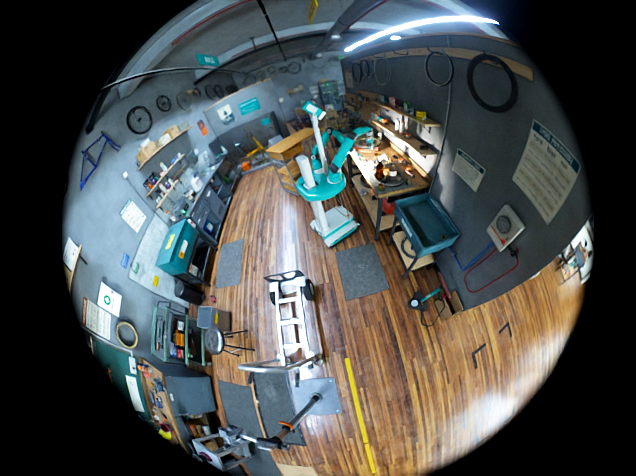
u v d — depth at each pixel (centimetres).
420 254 121.2
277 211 291.1
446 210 132.2
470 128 69.2
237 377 123.4
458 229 119.1
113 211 76.3
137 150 112.1
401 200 148.1
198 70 204.6
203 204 242.6
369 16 141.9
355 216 249.1
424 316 142.5
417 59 73.5
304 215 270.9
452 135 90.8
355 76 210.4
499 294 68.5
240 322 173.6
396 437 51.9
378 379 111.5
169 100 150.9
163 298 146.0
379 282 179.8
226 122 354.0
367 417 82.0
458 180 103.9
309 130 273.0
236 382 118.4
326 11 120.6
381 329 146.4
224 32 96.5
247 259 236.3
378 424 72.3
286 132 433.3
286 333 160.2
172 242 164.1
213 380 115.6
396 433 56.6
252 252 243.1
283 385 118.5
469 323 117.9
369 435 62.8
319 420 85.8
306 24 183.6
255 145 440.2
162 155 177.8
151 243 150.1
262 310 181.8
